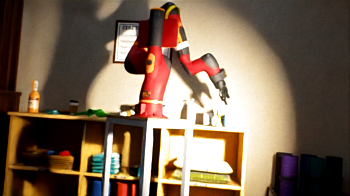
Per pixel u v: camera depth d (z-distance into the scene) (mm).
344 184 2361
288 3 2475
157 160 2511
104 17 2633
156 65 1832
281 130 2431
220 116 2146
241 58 2493
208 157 2469
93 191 2222
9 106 2540
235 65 2495
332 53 2419
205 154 2473
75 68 2637
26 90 2675
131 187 2217
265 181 2424
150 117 1758
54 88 2648
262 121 2450
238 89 2483
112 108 2585
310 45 2440
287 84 2444
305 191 2228
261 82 2466
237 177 2342
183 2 2567
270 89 2456
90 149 2315
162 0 2586
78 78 2630
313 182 2077
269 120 2445
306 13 2456
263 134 2444
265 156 2434
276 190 2272
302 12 2460
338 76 2406
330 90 2407
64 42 2660
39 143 2625
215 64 2009
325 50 2426
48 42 2675
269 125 2443
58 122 2617
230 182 2195
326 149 2388
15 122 2307
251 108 2464
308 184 2102
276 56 2464
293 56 2450
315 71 2426
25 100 2671
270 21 2483
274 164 2424
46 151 2533
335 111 2395
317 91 2417
